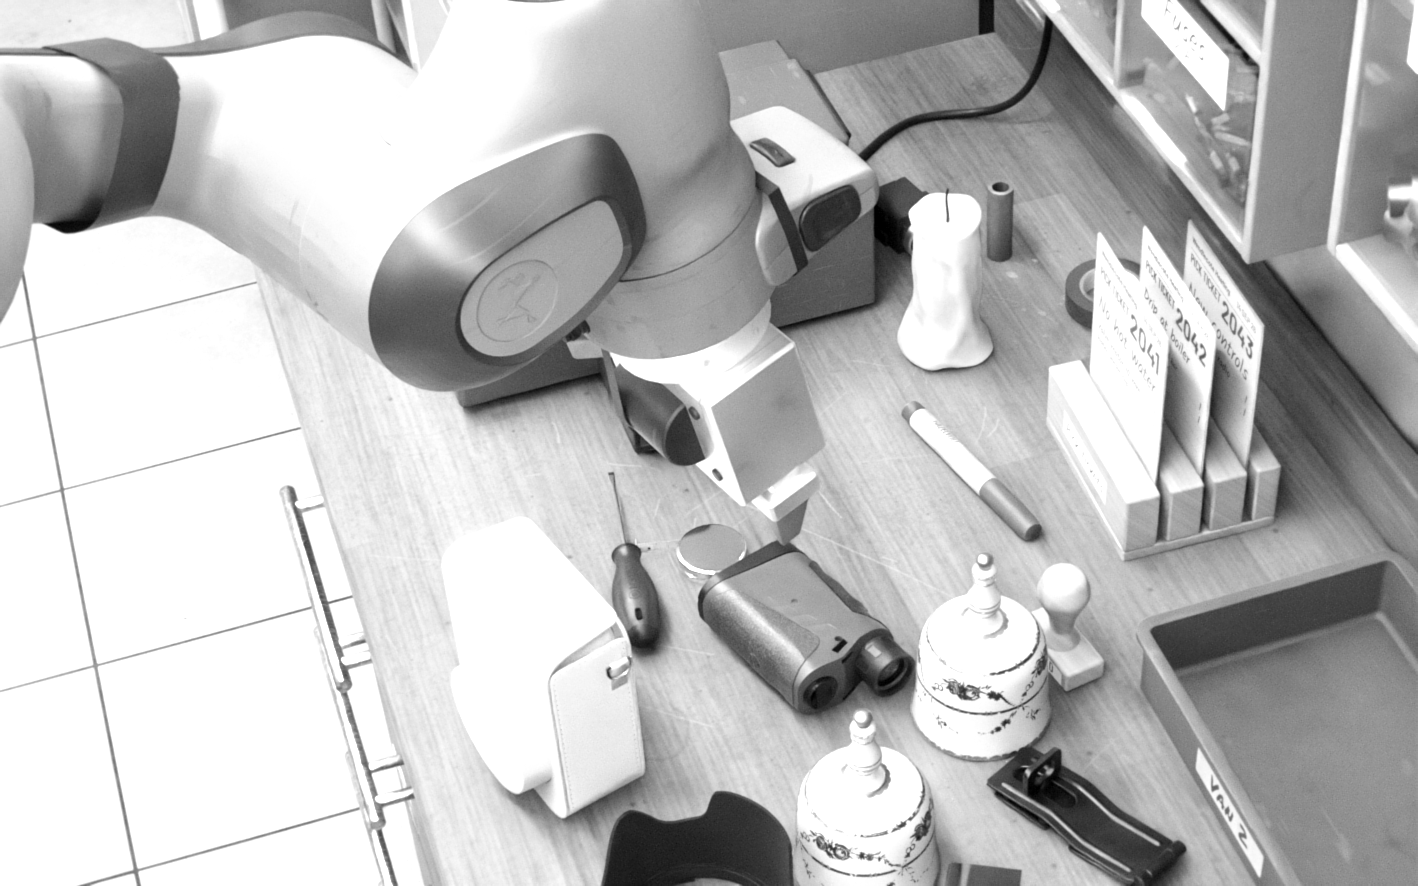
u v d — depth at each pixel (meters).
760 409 1.002
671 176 0.901
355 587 1.500
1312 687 1.388
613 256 0.885
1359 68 1.090
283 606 2.723
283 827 2.493
